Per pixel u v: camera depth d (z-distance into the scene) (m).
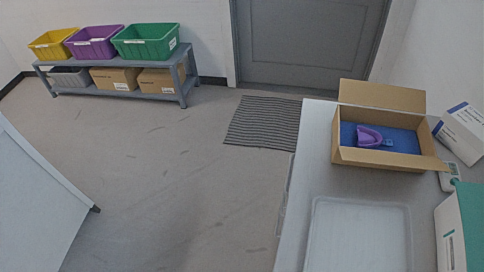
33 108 2.233
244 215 1.475
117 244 1.357
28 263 0.947
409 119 0.661
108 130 1.973
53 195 1.125
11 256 0.858
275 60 2.064
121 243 1.362
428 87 1.192
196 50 2.016
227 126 1.949
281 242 0.513
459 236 0.397
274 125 1.928
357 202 0.551
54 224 1.132
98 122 2.040
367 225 0.522
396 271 0.445
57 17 1.908
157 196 1.574
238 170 1.687
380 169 0.620
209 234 1.402
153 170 1.706
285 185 0.688
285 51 1.976
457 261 0.375
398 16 1.436
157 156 1.784
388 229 0.511
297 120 1.956
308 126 0.727
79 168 1.730
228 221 1.453
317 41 1.844
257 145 1.805
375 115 0.679
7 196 0.861
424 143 0.620
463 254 0.366
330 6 1.596
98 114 2.107
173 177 1.666
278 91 2.196
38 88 2.465
